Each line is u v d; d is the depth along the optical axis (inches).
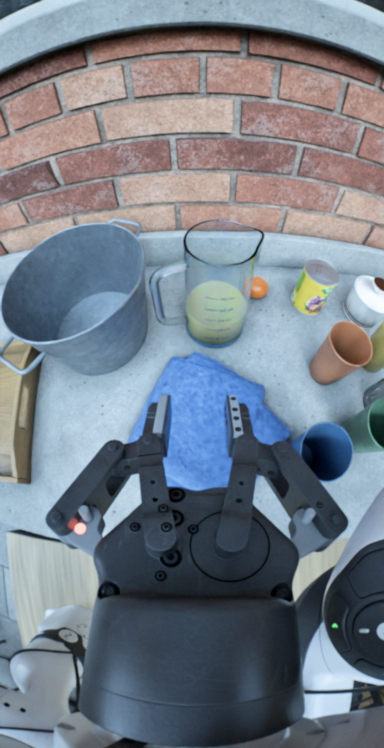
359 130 10.56
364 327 20.08
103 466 4.75
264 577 2.96
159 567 3.16
